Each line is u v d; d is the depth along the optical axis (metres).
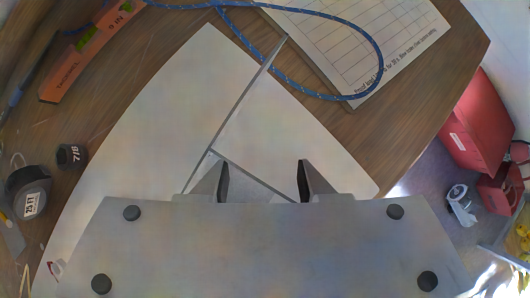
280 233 0.061
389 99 0.237
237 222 0.064
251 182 0.160
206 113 0.238
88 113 0.241
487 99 0.833
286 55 0.238
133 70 0.240
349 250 0.056
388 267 0.050
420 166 1.152
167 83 0.238
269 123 0.238
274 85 0.237
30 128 0.243
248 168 0.239
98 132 0.241
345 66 0.232
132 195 0.241
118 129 0.240
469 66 0.234
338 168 0.238
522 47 0.528
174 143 0.239
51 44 0.237
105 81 0.240
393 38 0.230
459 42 0.234
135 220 0.062
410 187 1.154
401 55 0.230
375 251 0.055
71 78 0.232
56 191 0.244
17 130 0.243
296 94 0.238
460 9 0.233
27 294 0.251
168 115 0.239
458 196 1.032
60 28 0.240
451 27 0.231
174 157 0.239
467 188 1.003
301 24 0.231
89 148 0.242
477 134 0.838
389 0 0.229
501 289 1.157
